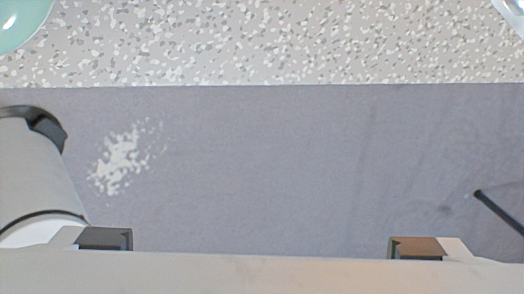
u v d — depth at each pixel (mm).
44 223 1270
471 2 449
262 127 1730
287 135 1773
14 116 1459
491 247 2359
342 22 420
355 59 439
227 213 1836
